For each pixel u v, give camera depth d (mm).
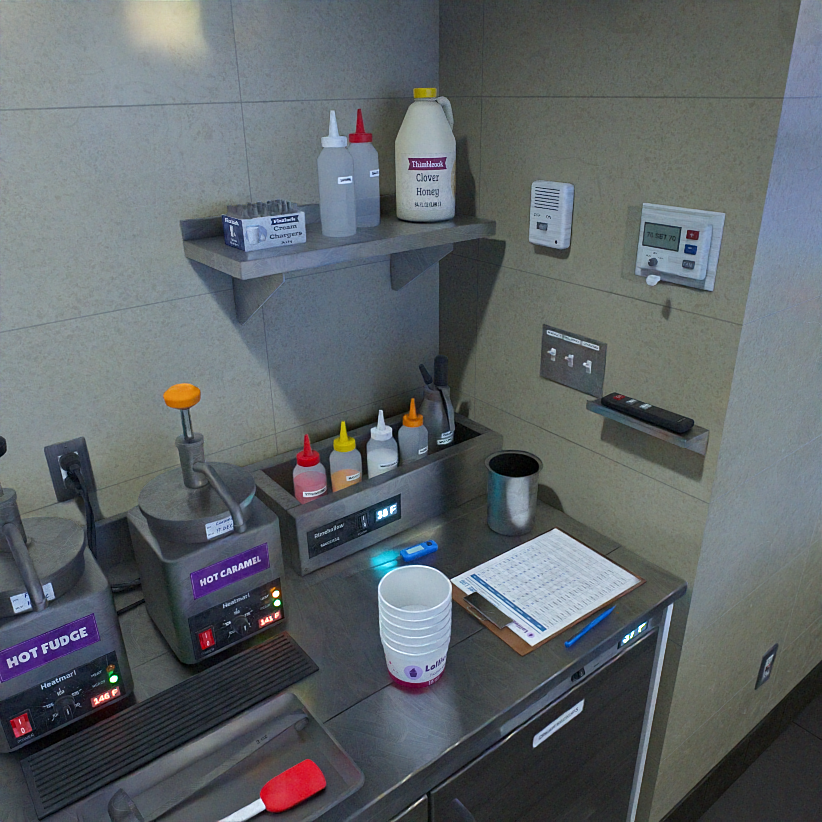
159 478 1172
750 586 1535
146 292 1279
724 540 1363
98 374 1273
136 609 1273
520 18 1308
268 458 1561
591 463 1467
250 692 1081
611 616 1238
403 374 1727
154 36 1153
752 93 1021
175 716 1044
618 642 1279
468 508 1562
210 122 1253
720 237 1113
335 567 1377
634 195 1219
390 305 1634
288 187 1384
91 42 1101
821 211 1172
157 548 1076
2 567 951
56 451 1266
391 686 1101
